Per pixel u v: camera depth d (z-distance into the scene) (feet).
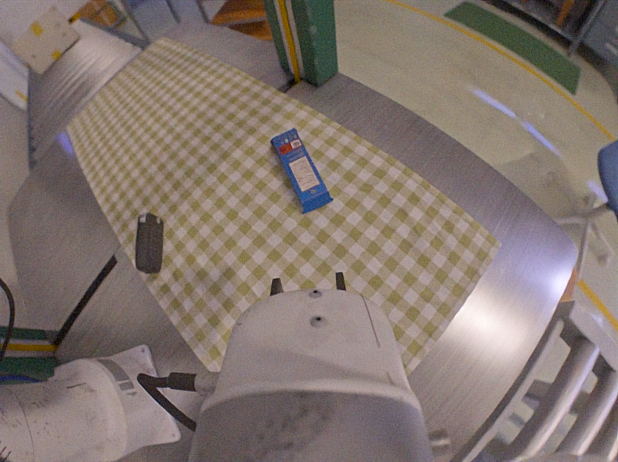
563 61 4.233
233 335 0.341
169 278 1.026
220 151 1.185
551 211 3.288
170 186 1.167
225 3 4.874
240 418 0.177
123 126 1.382
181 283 1.012
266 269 0.986
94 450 0.598
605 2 2.385
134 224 1.134
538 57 4.326
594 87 3.920
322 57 1.085
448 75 4.338
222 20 4.556
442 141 1.060
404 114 1.126
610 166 1.728
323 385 0.193
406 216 0.978
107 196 1.221
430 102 4.165
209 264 1.021
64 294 1.084
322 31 0.959
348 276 0.940
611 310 2.600
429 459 0.166
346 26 5.141
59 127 1.694
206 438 0.176
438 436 0.215
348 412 0.174
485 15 4.969
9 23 4.204
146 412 0.741
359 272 0.939
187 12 6.639
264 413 0.175
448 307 0.856
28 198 1.394
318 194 0.965
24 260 1.216
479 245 0.904
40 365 0.840
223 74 1.374
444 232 0.939
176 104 1.352
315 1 0.808
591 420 0.594
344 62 4.709
